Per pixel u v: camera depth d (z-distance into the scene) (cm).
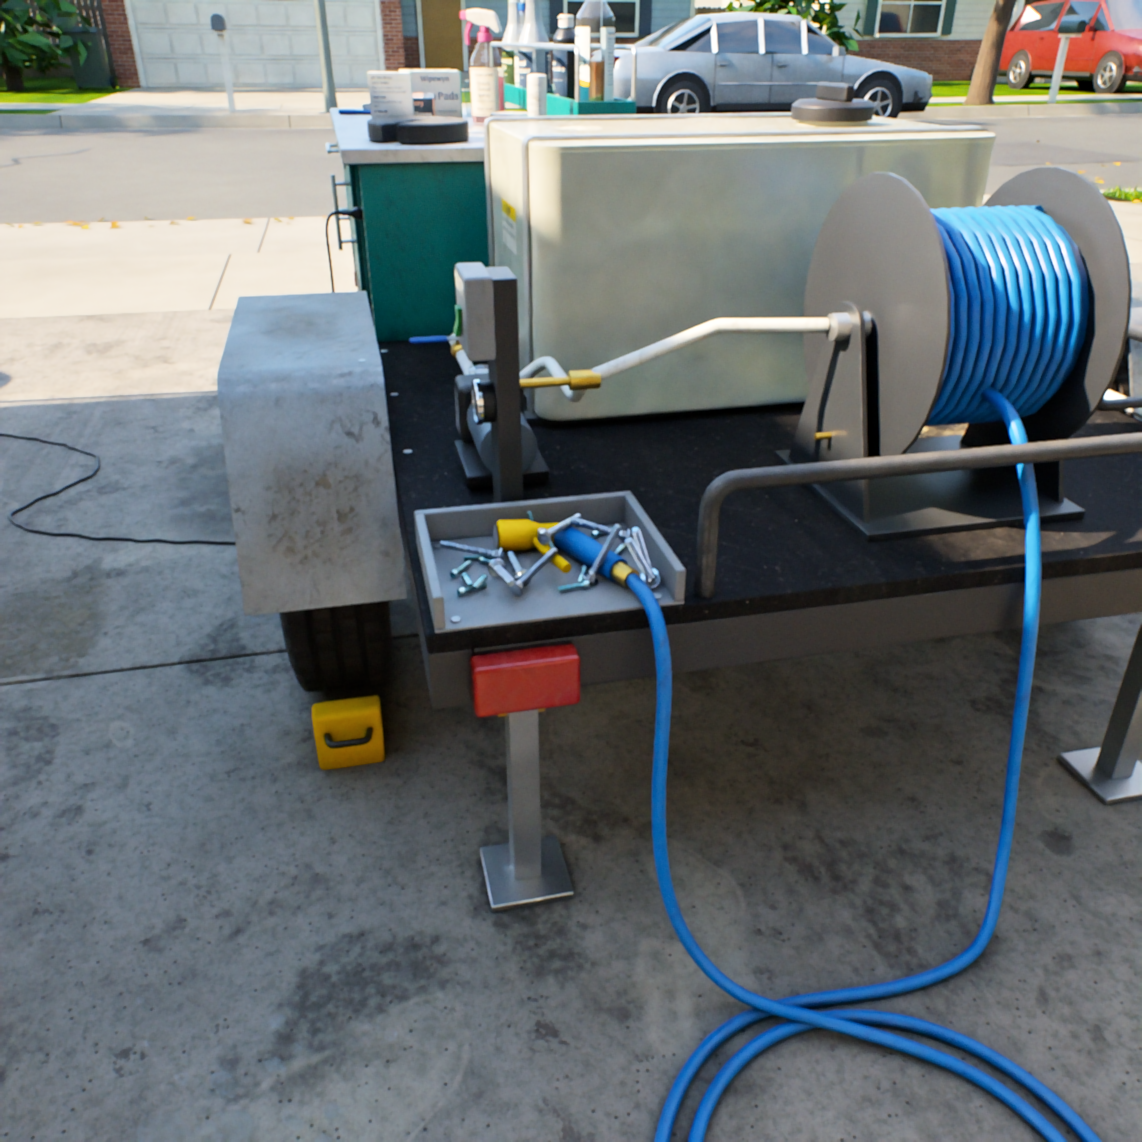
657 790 116.2
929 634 123.3
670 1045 121.3
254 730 176.0
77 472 279.8
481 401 123.1
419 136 196.2
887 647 201.0
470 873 146.0
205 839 152.1
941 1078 117.8
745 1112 113.9
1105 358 120.4
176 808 158.2
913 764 168.5
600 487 142.1
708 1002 126.7
